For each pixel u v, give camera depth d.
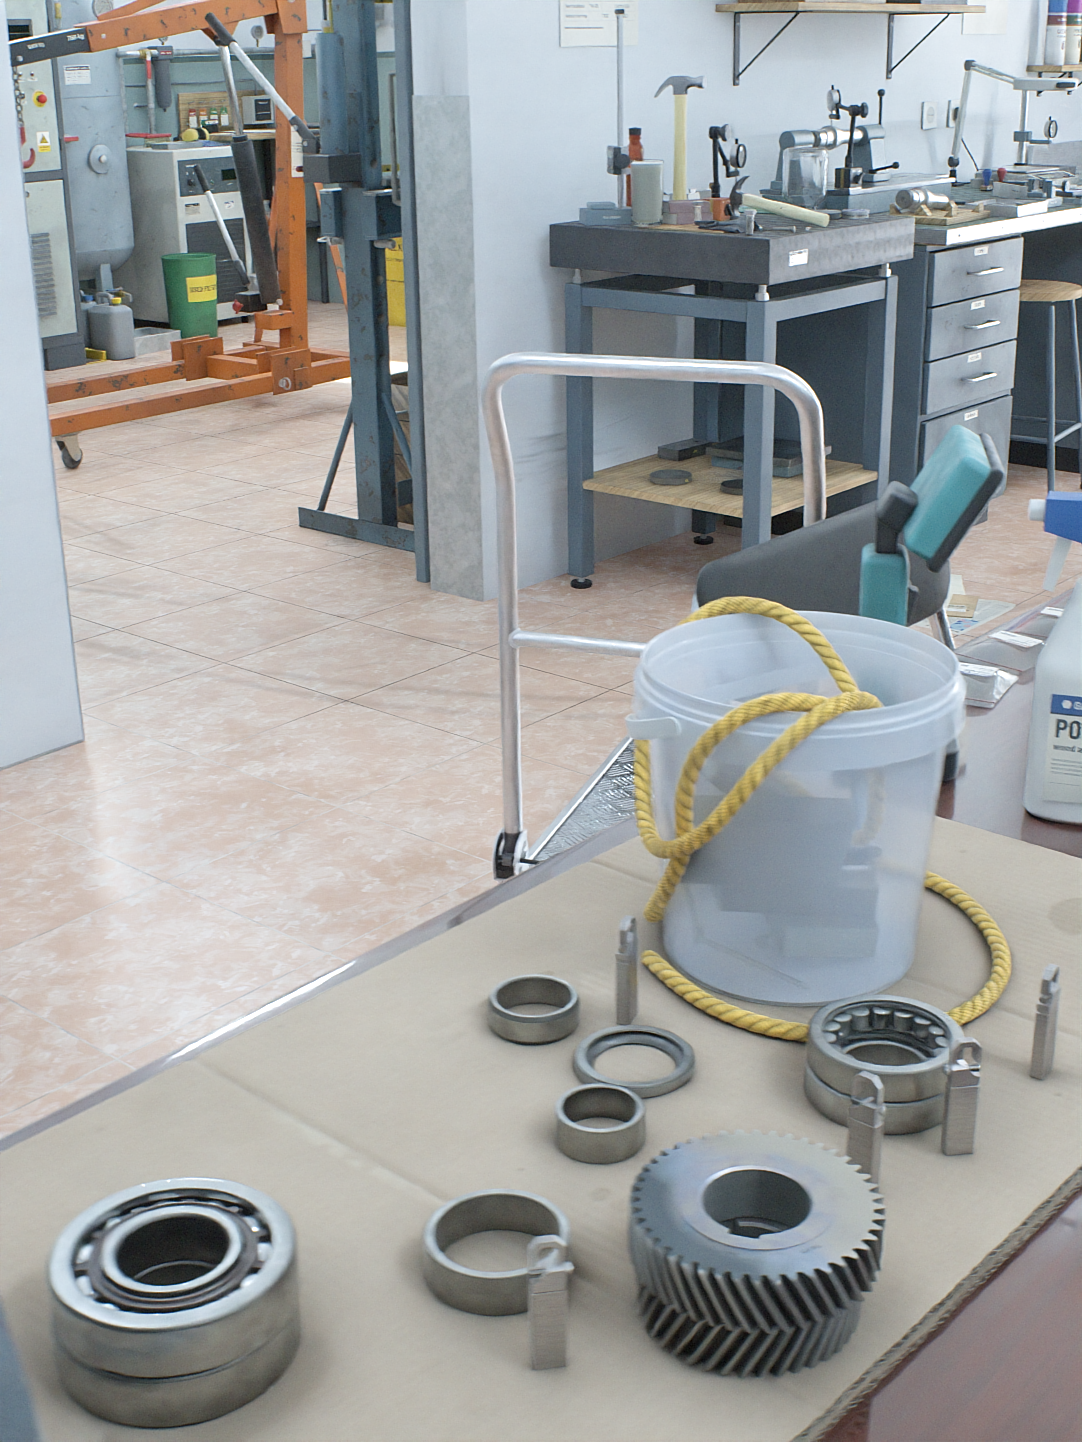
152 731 3.671
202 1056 1.048
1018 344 5.659
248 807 3.299
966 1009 1.061
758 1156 0.845
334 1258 0.870
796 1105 0.988
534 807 3.277
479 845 3.127
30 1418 0.527
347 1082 1.018
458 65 4.039
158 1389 0.754
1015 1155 0.939
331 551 4.937
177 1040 2.531
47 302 7.695
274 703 3.814
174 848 3.136
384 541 4.973
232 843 3.152
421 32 4.083
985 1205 0.900
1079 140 6.312
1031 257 5.547
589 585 4.566
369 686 3.903
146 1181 0.932
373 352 4.792
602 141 4.426
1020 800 1.403
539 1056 1.041
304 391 7.201
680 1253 0.779
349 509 5.374
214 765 3.493
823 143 4.773
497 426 2.269
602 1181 0.926
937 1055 0.970
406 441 4.854
